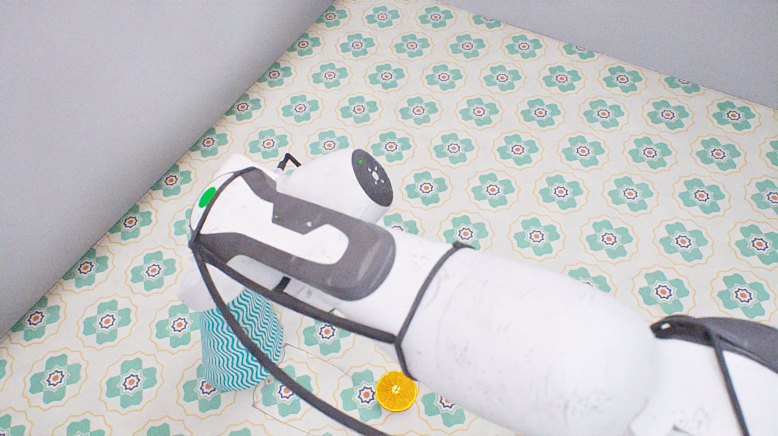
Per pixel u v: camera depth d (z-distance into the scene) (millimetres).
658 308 1112
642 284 1140
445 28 1575
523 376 338
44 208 1107
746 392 341
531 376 335
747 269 1147
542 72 1467
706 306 1109
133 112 1196
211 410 1048
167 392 1070
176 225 1269
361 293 415
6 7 903
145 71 1180
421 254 422
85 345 1128
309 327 1125
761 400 338
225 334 930
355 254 423
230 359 967
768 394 340
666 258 1168
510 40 1537
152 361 1103
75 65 1042
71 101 1064
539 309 348
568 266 1169
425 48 1536
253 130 1409
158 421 1042
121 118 1176
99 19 1046
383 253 418
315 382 1066
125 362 1105
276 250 470
